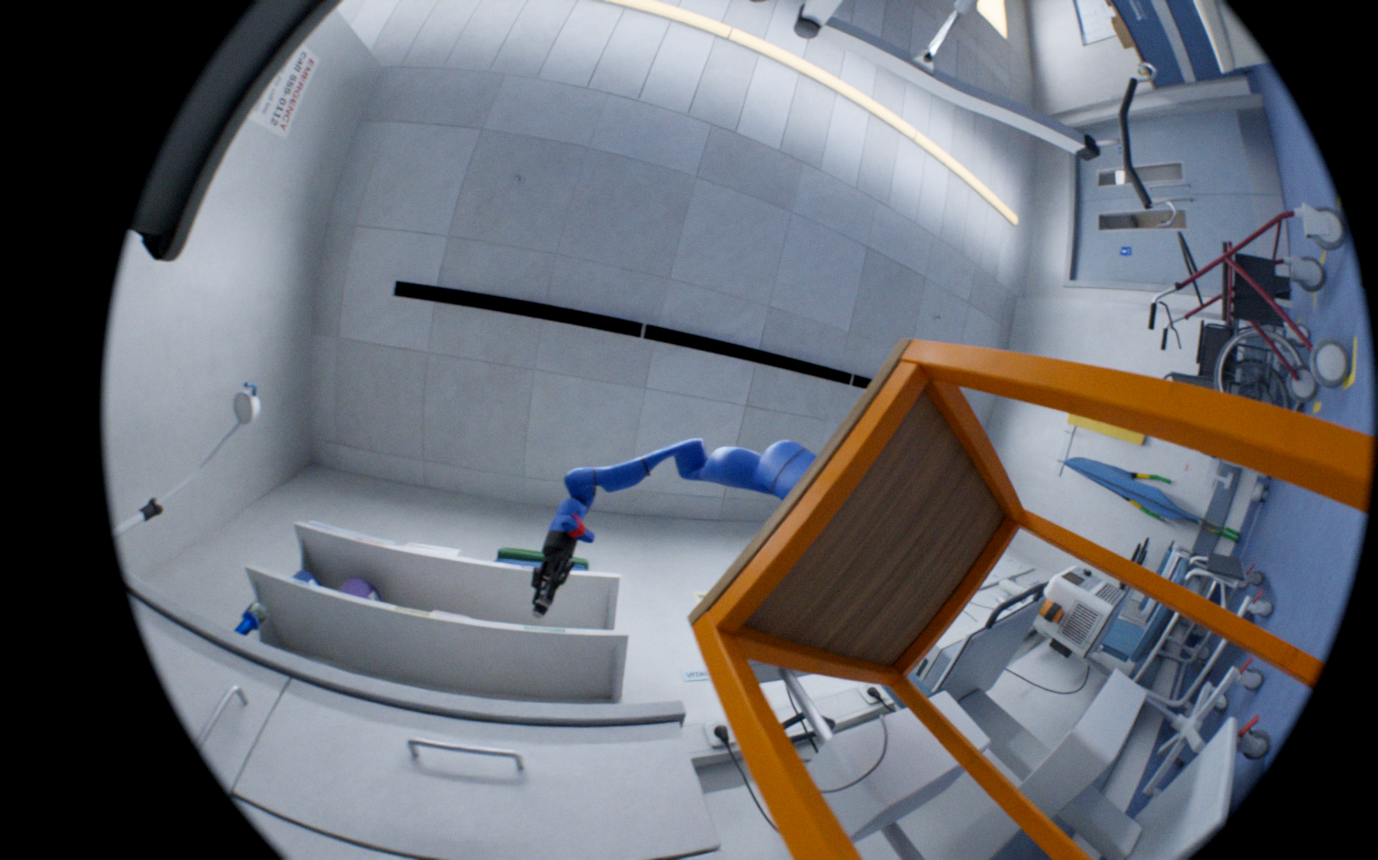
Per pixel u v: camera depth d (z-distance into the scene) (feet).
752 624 1.079
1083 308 7.858
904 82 6.851
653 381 6.661
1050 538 1.286
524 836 0.669
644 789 1.032
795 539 0.944
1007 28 7.592
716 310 6.758
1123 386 0.466
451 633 2.291
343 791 0.440
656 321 6.422
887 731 1.390
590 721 1.277
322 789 0.387
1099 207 7.515
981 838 1.618
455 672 2.359
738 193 6.332
